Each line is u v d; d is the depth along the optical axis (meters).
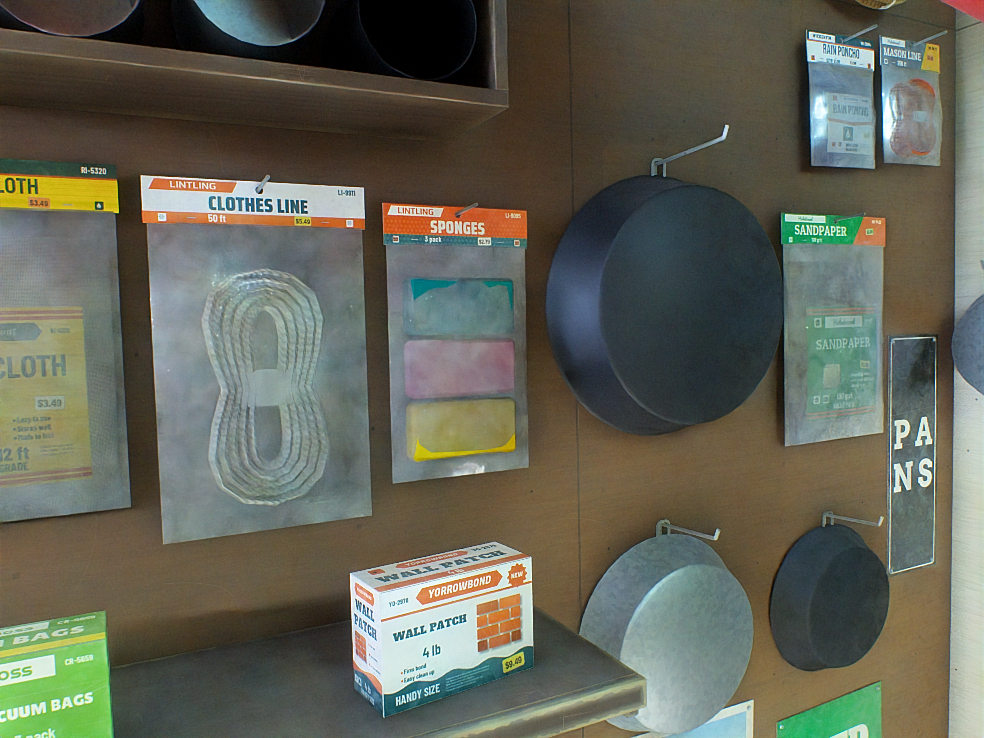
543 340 1.155
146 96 0.819
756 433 1.361
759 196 1.342
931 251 1.564
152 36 0.897
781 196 1.366
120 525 0.903
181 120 0.915
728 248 1.174
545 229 1.149
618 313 1.089
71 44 0.696
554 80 1.145
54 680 0.634
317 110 0.892
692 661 1.211
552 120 1.147
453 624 0.797
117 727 0.748
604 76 1.185
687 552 1.235
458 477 1.100
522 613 0.847
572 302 1.115
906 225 1.525
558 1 1.143
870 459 1.504
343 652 0.911
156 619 0.925
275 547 0.986
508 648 0.838
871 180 1.473
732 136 1.308
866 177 1.466
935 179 1.561
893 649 1.561
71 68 0.725
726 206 1.167
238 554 0.966
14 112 0.838
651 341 1.118
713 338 1.171
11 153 0.838
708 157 1.286
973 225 1.562
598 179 1.188
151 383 0.912
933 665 1.624
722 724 1.350
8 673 0.619
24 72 0.731
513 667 0.843
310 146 0.986
